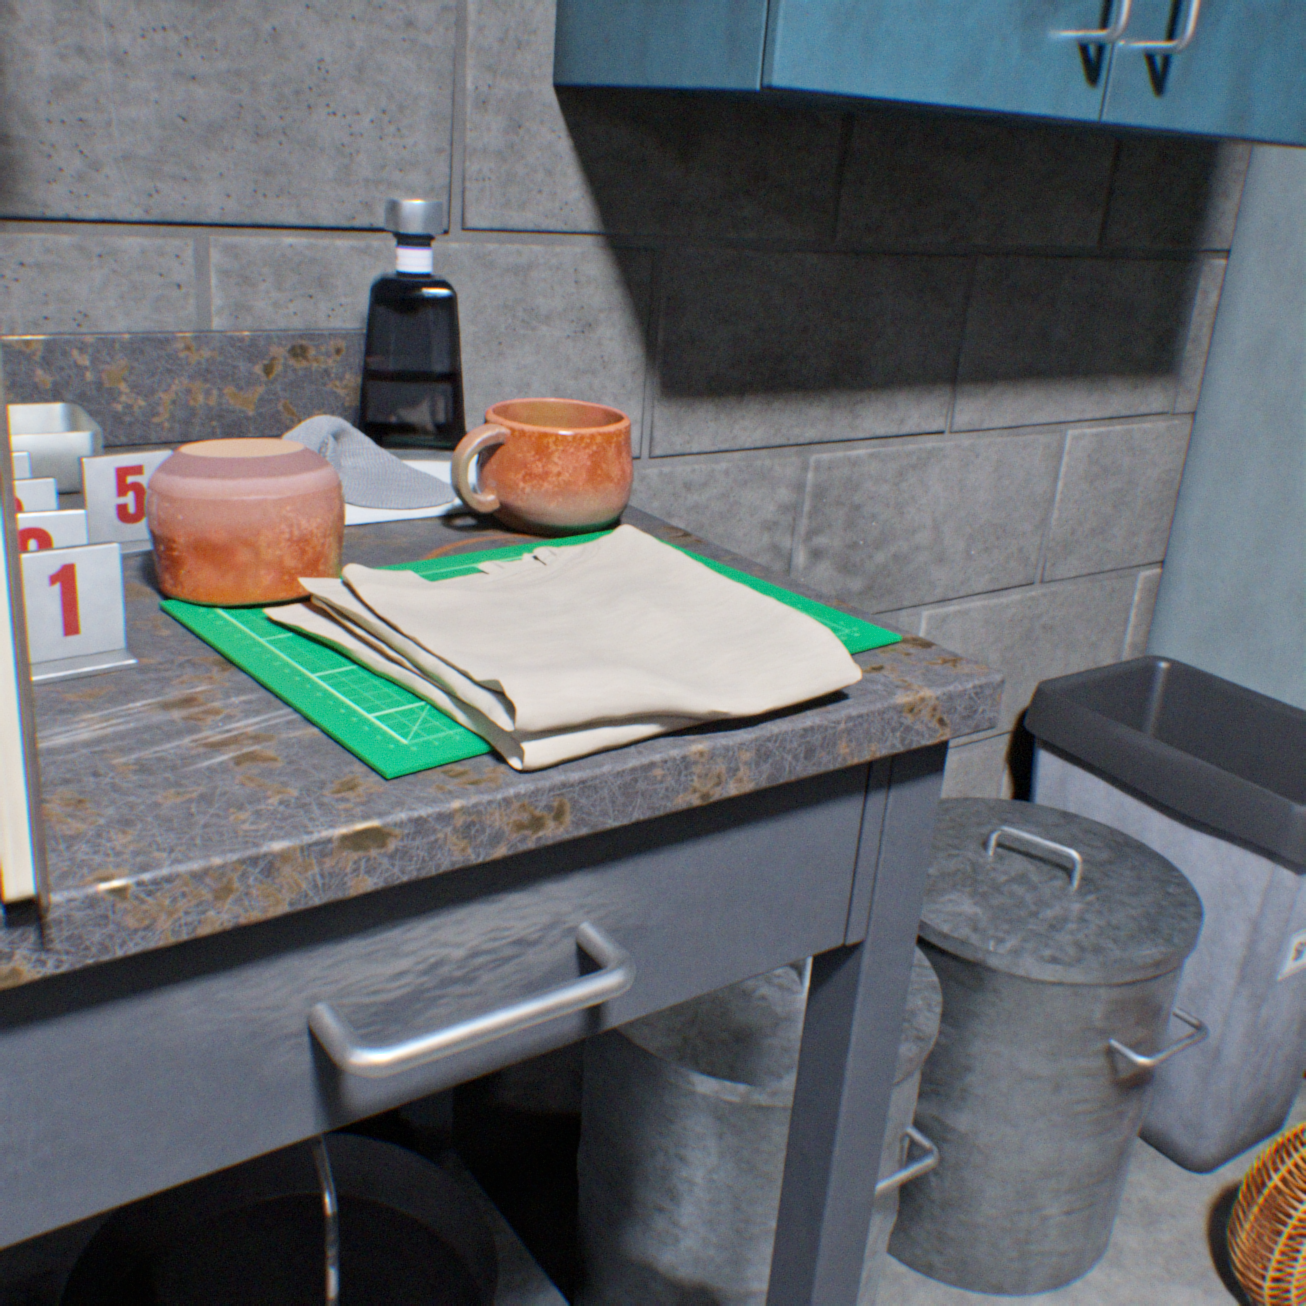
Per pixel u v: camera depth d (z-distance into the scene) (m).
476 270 1.097
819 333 1.325
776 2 0.857
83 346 0.933
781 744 0.593
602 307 1.175
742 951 0.652
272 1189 1.215
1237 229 1.642
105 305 0.945
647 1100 1.096
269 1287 1.123
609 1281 1.191
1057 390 1.557
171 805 0.485
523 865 0.556
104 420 0.956
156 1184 0.504
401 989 0.540
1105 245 1.523
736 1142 1.071
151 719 0.550
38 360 0.919
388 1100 0.555
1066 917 1.302
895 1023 0.747
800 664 0.600
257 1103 0.518
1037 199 1.438
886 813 0.685
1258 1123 1.594
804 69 0.879
